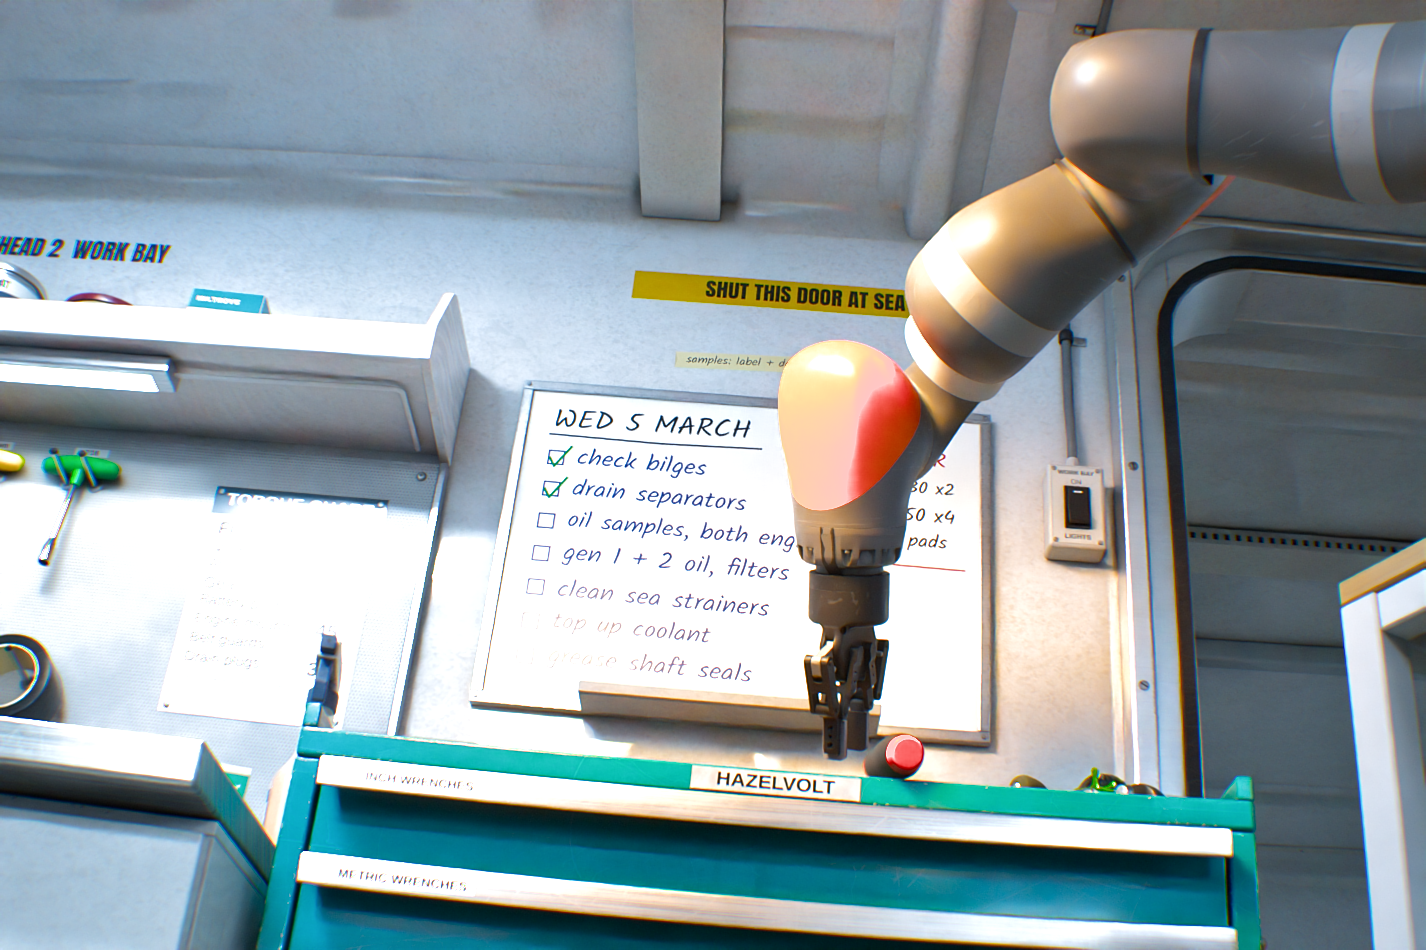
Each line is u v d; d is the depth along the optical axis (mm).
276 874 1209
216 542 1867
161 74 2044
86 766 1086
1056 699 1791
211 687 1769
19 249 2128
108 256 2119
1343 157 1156
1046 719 1778
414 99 2054
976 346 1377
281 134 2127
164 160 2179
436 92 2040
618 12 1903
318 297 2083
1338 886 4149
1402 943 773
